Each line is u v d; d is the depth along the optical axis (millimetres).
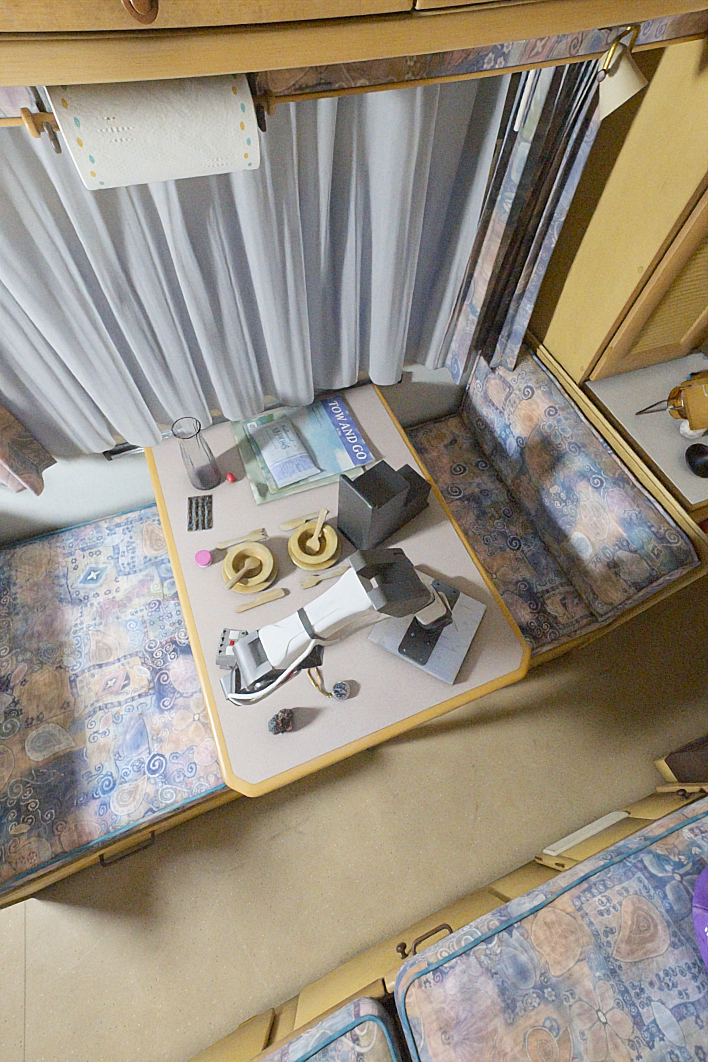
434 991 968
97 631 1308
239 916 1364
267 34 534
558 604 1412
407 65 703
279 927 1356
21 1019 1257
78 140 555
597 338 1226
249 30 530
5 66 483
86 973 1298
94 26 486
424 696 1012
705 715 1699
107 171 587
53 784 1124
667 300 1154
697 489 1180
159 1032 1251
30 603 1336
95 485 1399
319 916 1371
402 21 570
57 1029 1250
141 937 1335
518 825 1504
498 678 1039
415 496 1125
